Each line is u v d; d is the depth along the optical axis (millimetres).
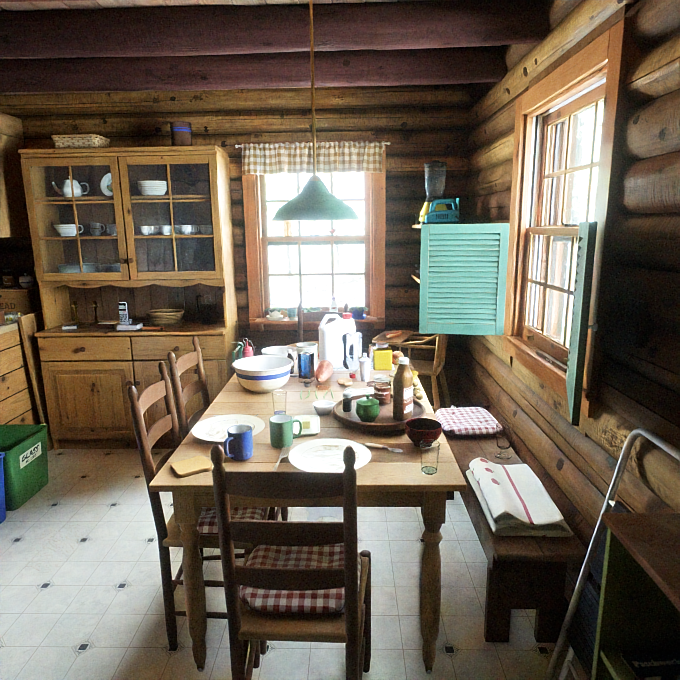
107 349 3452
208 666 1828
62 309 3727
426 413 2125
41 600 2167
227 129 3579
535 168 2432
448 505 2851
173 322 3588
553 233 2159
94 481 3185
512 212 2527
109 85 2845
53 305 3614
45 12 2204
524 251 2504
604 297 1666
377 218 3645
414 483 1548
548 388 2171
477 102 3354
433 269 2603
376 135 3560
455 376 3902
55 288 3641
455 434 2619
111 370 3489
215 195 3304
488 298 2588
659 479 1376
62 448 3663
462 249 2551
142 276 3427
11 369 3379
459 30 2180
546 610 1878
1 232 3366
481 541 1919
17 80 2831
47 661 1860
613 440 1616
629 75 1512
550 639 1904
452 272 2594
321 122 3543
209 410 2195
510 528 1825
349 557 1291
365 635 1754
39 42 2229
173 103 3539
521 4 2158
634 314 1452
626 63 1515
